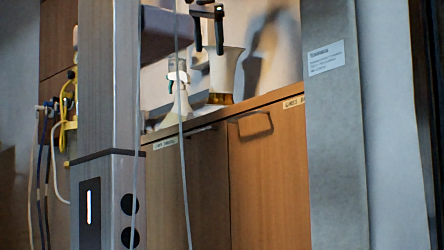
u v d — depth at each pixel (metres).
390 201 1.224
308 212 2.414
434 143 2.117
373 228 1.221
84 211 2.589
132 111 2.602
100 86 2.629
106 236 2.495
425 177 2.123
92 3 2.716
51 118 4.453
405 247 1.214
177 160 2.890
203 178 2.777
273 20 3.413
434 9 1.166
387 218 1.219
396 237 1.214
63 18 4.469
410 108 1.282
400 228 1.218
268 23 3.434
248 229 2.592
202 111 3.691
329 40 1.303
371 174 1.238
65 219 4.455
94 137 2.624
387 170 1.235
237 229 2.629
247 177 2.620
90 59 2.688
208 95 3.594
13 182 4.937
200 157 2.800
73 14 4.394
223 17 3.650
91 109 2.653
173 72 3.332
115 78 2.589
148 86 4.012
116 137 2.555
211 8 3.267
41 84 4.574
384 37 1.278
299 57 3.282
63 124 4.091
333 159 1.272
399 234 1.216
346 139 1.257
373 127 1.251
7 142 5.046
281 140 2.525
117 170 2.521
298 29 3.302
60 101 4.125
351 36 1.272
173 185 2.892
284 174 2.501
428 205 2.107
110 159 2.521
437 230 2.077
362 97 1.267
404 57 1.292
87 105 2.672
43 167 4.686
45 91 4.532
